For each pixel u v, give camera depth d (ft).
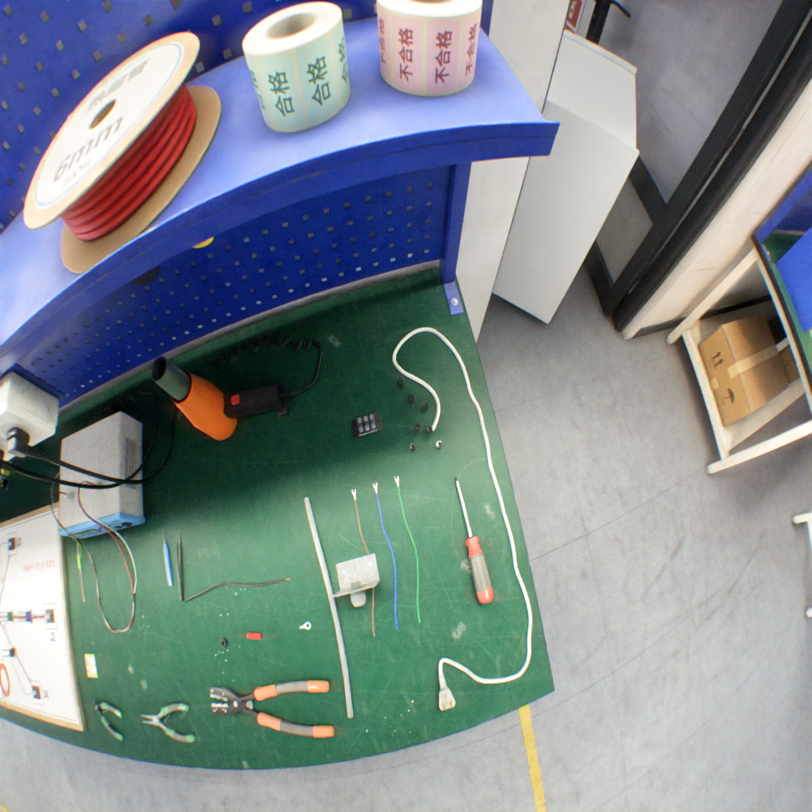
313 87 0.691
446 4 0.646
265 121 0.788
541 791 3.640
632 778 3.565
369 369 2.383
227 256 1.760
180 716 1.741
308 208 1.702
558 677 4.098
